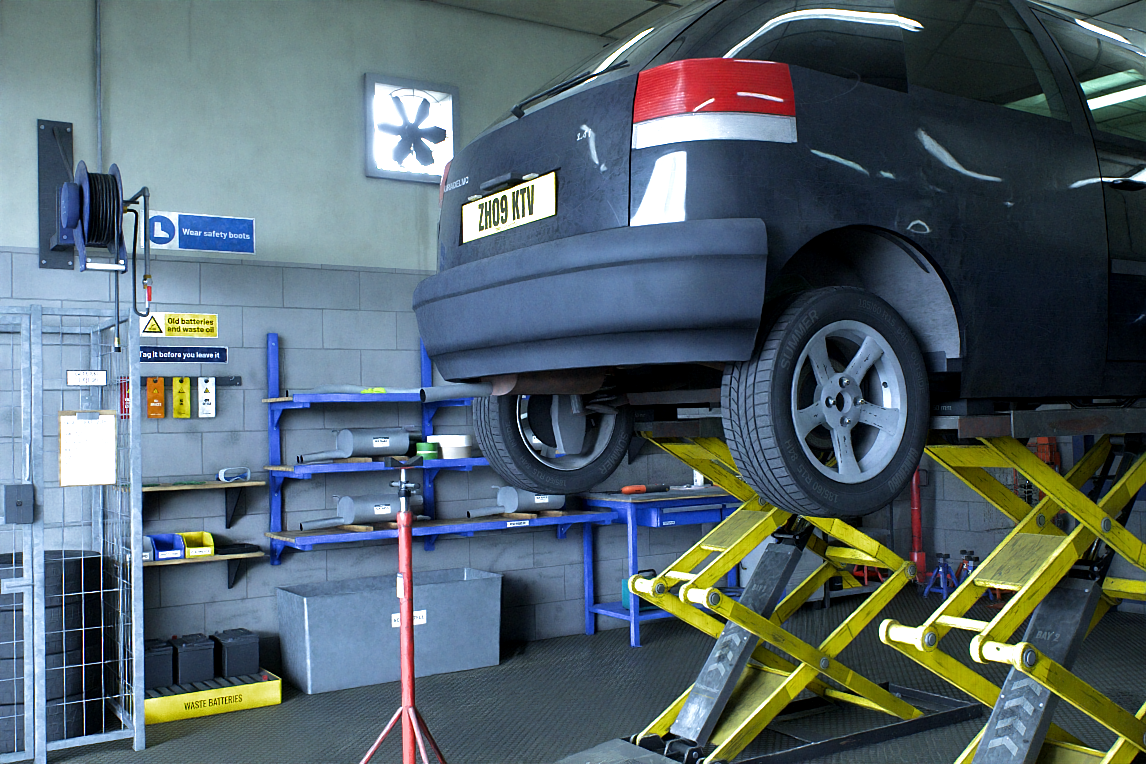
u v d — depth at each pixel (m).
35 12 5.573
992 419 3.042
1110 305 3.301
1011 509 3.671
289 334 6.212
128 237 5.772
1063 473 7.871
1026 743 3.375
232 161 6.076
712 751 4.593
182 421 5.883
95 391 5.621
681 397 3.745
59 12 5.633
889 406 2.969
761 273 2.620
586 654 6.539
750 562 7.798
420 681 5.957
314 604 5.728
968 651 6.377
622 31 7.358
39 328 4.651
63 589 4.680
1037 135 3.184
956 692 5.458
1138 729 3.379
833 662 4.560
